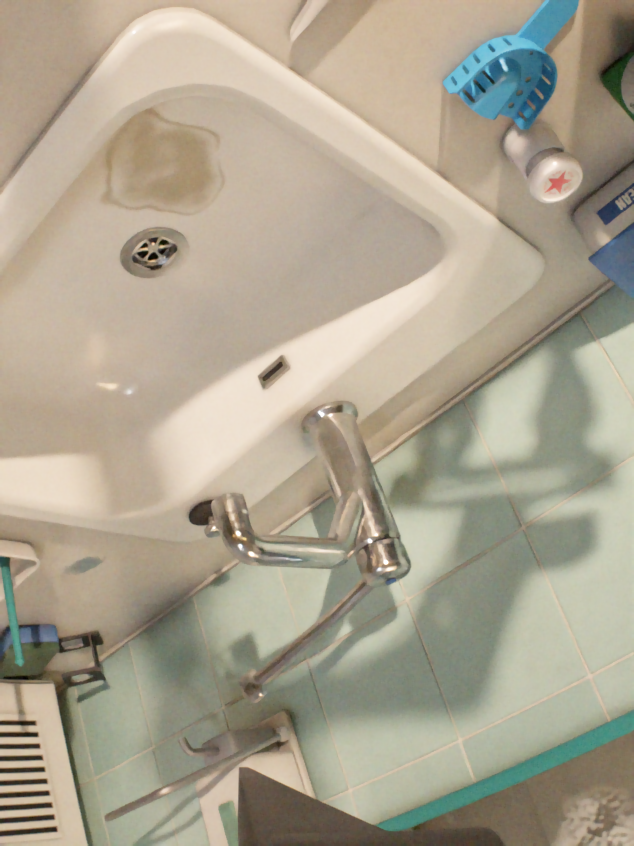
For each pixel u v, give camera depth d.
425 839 0.067
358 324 0.724
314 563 0.646
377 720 0.841
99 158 0.637
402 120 0.536
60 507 0.789
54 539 0.853
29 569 0.850
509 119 0.560
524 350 0.811
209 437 0.822
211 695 1.008
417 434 0.883
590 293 0.771
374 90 0.509
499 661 0.765
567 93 0.553
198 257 0.764
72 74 0.436
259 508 0.930
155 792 0.735
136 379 0.870
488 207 0.632
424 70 0.506
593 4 0.493
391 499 0.888
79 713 1.183
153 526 0.872
